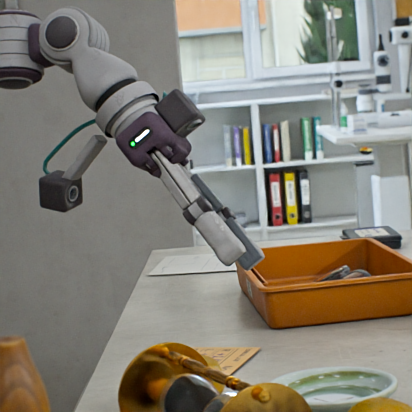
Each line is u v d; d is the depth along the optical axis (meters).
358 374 0.833
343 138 4.005
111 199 2.005
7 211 2.013
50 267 2.023
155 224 2.009
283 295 1.078
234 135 6.690
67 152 1.997
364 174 5.063
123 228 2.011
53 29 0.764
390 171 4.412
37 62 0.784
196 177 0.766
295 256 1.326
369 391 0.815
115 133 0.756
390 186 4.406
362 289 1.085
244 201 6.977
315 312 1.085
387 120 4.346
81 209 2.009
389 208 4.417
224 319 1.155
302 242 1.639
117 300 2.027
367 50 6.960
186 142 0.764
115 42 1.972
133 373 0.752
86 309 2.030
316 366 0.939
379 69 4.477
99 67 0.758
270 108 6.906
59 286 2.026
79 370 2.044
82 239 2.015
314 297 1.082
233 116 6.917
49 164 2.001
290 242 1.649
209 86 7.033
